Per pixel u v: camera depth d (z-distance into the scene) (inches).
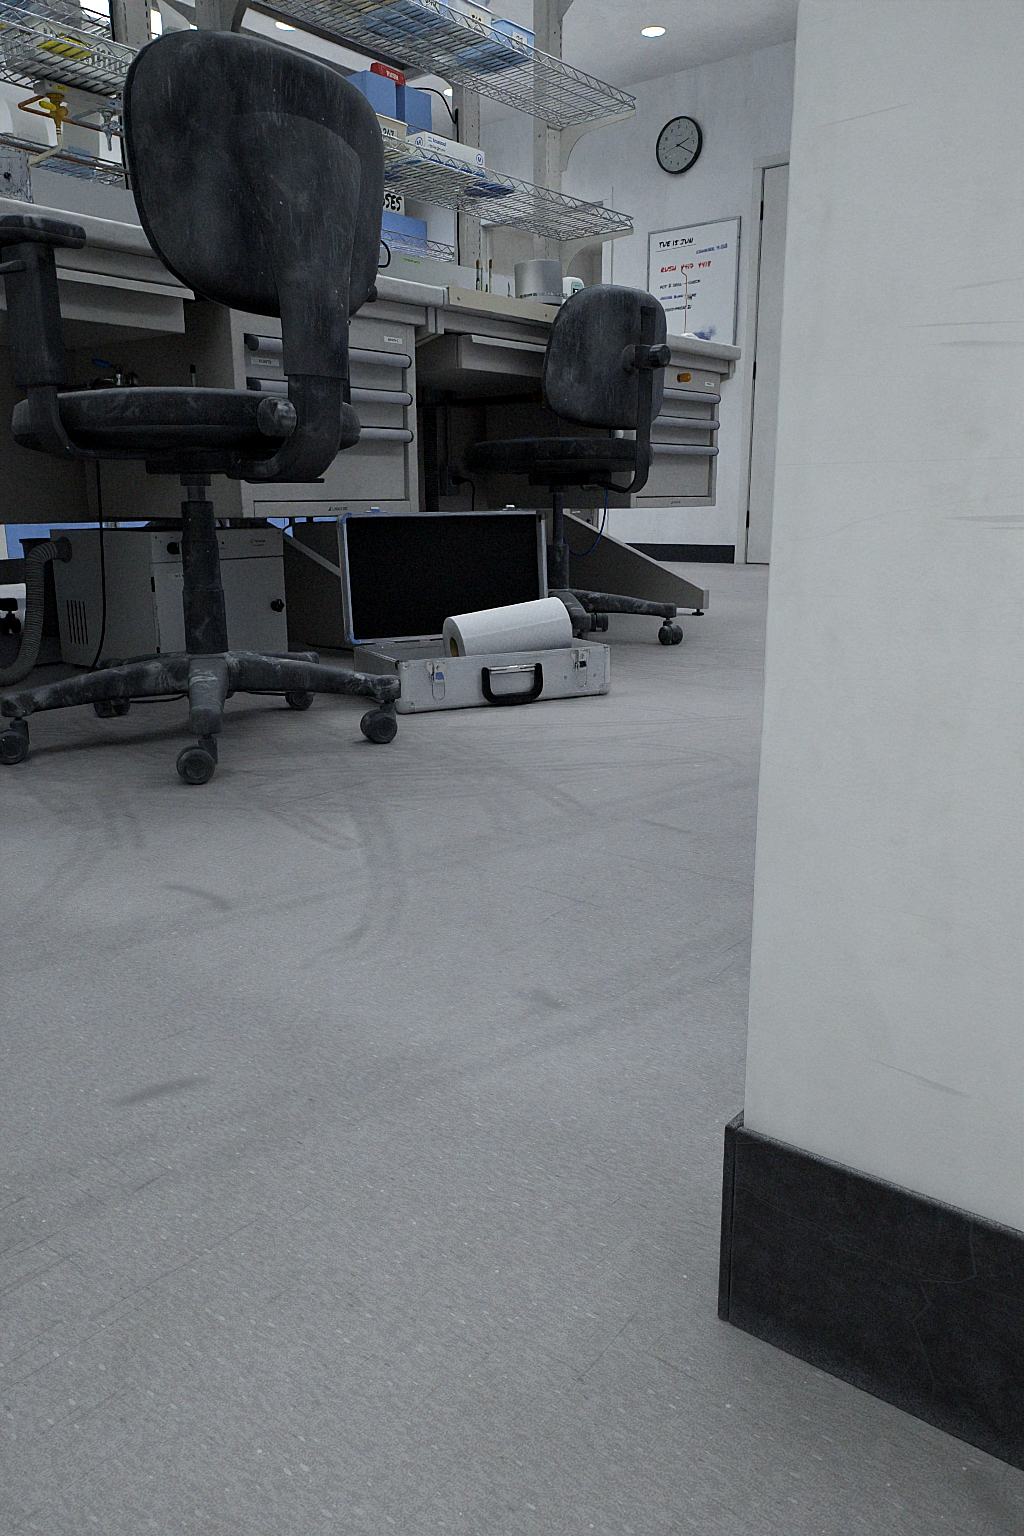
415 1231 24.58
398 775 64.67
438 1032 33.64
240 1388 20.35
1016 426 15.95
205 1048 32.81
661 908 43.55
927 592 17.13
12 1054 32.60
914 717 17.60
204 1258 23.80
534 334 110.24
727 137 240.97
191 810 57.80
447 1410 19.82
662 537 268.13
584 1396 20.09
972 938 17.67
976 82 15.51
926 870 17.93
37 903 44.71
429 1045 32.85
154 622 96.60
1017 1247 17.89
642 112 252.04
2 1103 29.98
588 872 47.77
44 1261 23.78
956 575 16.82
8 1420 19.74
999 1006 17.60
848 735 18.33
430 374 109.53
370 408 96.22
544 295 112.64
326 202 61.19
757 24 221.24
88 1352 21.26
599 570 156.63
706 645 119.05
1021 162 15.34
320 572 113.25
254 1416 19.74
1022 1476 18.48
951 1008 18.09
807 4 16.71
